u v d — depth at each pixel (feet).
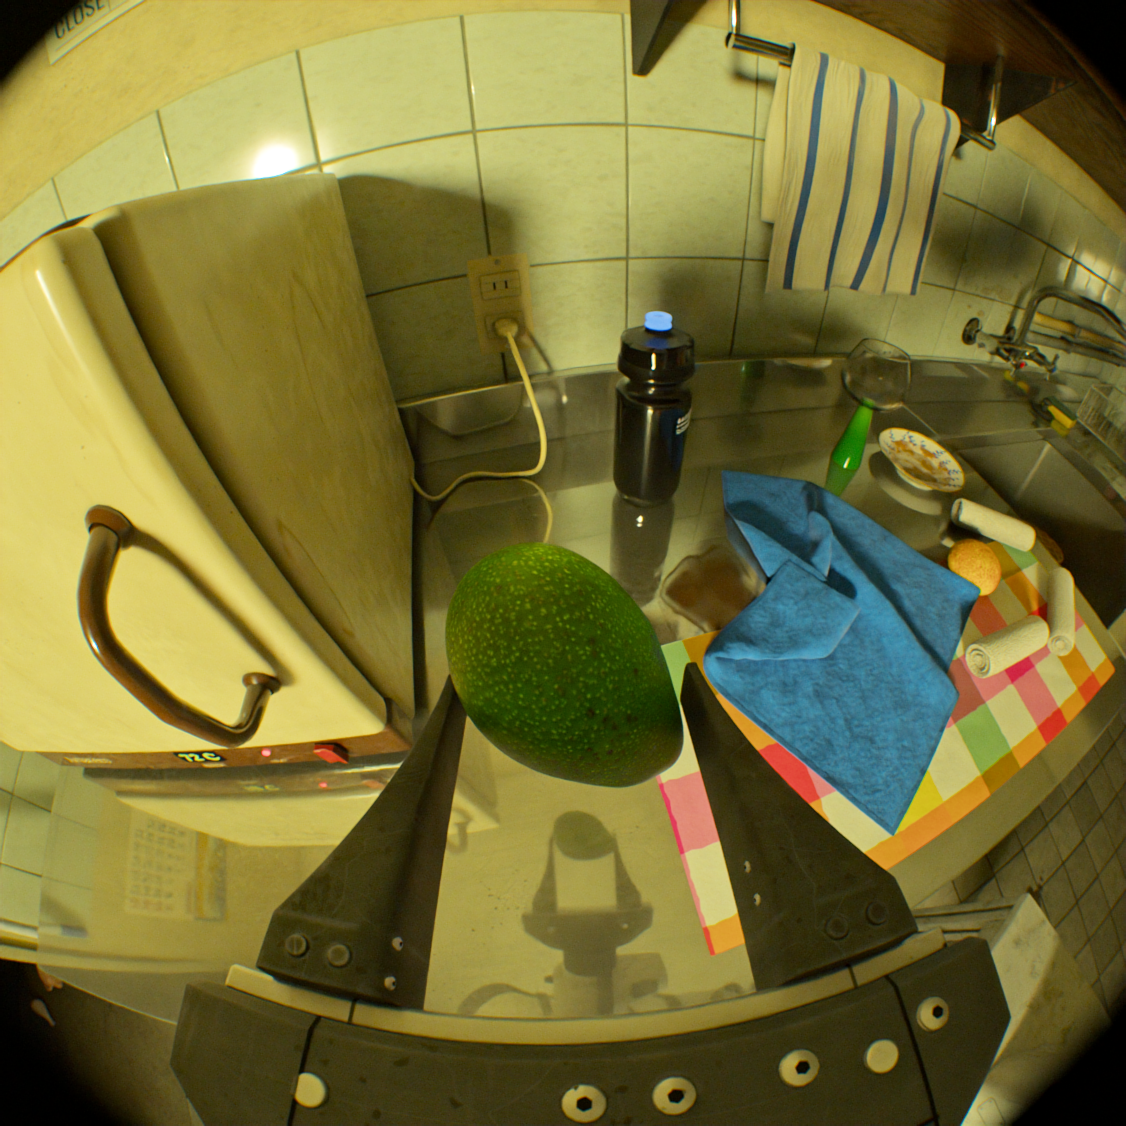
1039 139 0.853
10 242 0.609
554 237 1.331
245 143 0.822
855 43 0.757
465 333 1.537
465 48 0.792
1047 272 1.486
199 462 0.392
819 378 1.881
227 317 0.442
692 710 0.394
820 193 0.932
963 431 1.908
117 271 0.252
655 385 1.224
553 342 1.637
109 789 0.891
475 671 0.333
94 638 0.298
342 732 0.802
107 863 0.731
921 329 1.802
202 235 0.362
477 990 0.661
